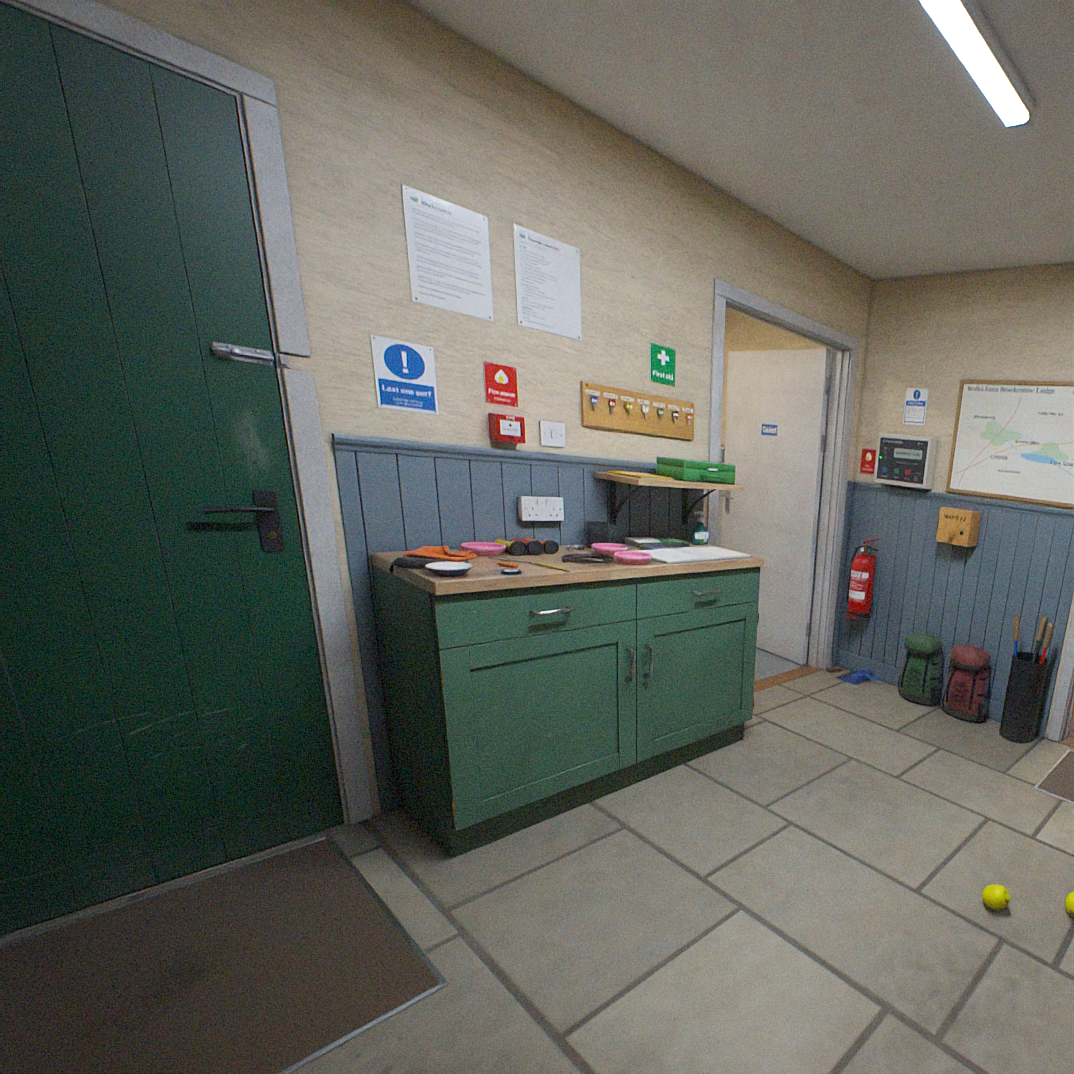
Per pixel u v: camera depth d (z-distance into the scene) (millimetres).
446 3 1550
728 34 1538
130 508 1385
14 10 1132
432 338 1777
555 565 1885
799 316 2953
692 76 1729
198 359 1417
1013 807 2468
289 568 1636
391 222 1642
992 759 2881
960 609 3375
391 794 1959
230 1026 1238
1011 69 1518
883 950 1649
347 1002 1317
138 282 1321
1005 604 3216
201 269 1389
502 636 1717
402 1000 1337
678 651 2277
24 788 1354
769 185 2360
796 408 3575
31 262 1208
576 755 2017
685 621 2261
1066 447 2903
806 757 2679
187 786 1571
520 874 1770
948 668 3482
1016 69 1538
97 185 1250
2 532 1254
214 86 1344
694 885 1808
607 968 1489
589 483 2273
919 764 2744
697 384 2574
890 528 3554
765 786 2402
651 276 2291
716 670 2467
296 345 1537
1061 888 1999
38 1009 1226
